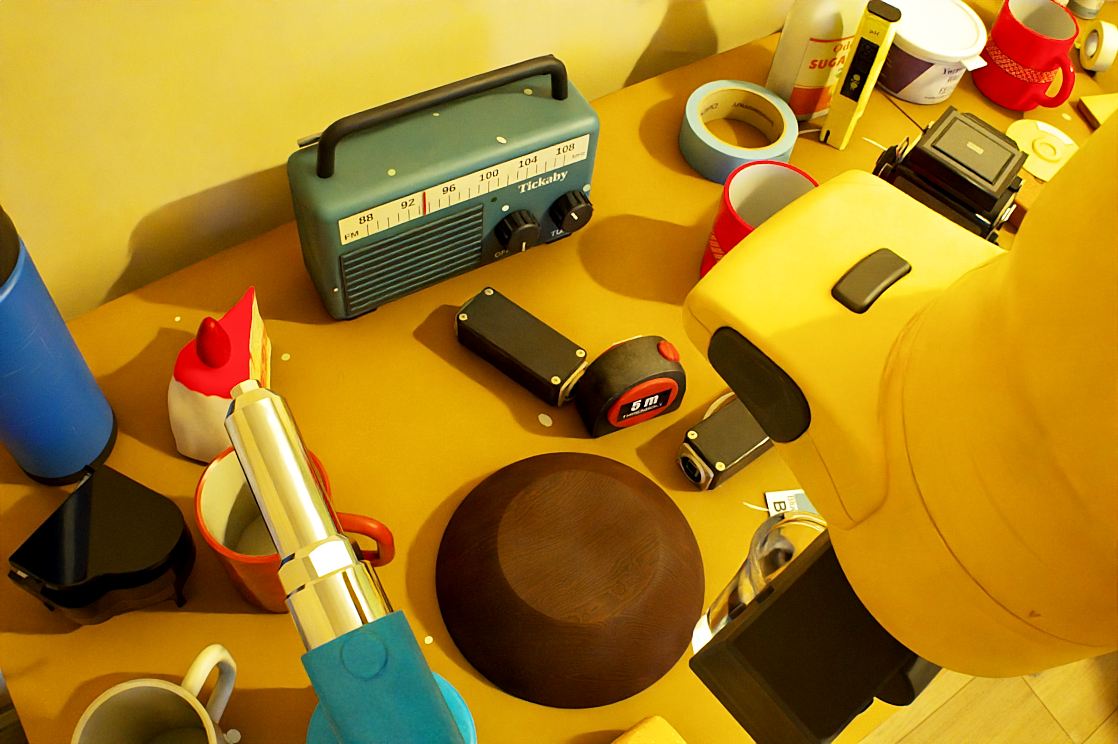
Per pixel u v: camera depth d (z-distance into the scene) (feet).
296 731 1.893
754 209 2.568
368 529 1.867
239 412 1.151
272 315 2.413
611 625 1.917
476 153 2.197
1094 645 0.595
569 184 2.423
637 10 2.861
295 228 2.565
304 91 2.372
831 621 0.823
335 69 2.377
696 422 2.369
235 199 2.508
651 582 1.964
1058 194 0.497
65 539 1.797
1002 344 0.533
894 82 3.055
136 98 2.086
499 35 2.619
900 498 0.646
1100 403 0.448
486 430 2.302
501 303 2.373
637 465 2.292
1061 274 0.469
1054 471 0.500
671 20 2.987
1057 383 0.475
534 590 1.931
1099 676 4.718
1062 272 0.468
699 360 2.466
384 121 2.070
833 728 0.786
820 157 2.904
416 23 2.416
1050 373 0.479
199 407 2.083
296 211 2.246
